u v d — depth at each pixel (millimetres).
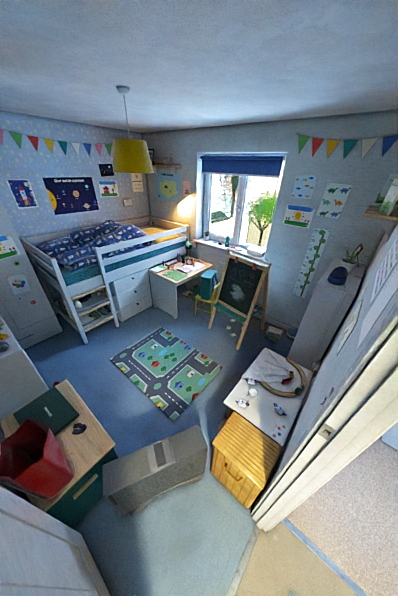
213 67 975
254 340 2753
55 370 2262
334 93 1244
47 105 1754
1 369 1304
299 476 804
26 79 1204
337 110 1589
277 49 809
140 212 3593
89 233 2733
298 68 954
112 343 2627
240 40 761
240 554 1225
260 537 1284
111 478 1125
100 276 2418
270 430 1385
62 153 2479
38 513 881
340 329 1599
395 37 712
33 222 2514
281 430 1386
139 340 2672
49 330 2639
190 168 2830
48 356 2420
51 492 1048
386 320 445
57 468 1029
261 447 1269
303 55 844
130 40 786
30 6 631
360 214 1893
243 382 1688
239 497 1378
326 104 1455
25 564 602
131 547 1235
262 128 2100
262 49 813
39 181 2414
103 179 2937
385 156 1647
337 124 1744
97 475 1249
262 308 2638
